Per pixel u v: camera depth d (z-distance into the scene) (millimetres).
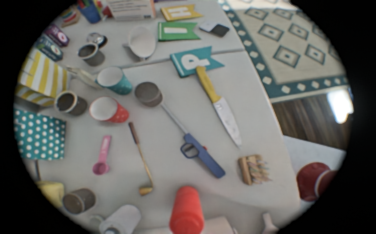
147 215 342
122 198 356
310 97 1189
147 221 337
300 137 1091
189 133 381
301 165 540
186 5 554
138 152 391
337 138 1068
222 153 383
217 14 539
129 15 516
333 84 1218
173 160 382
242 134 396
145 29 438
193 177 368
